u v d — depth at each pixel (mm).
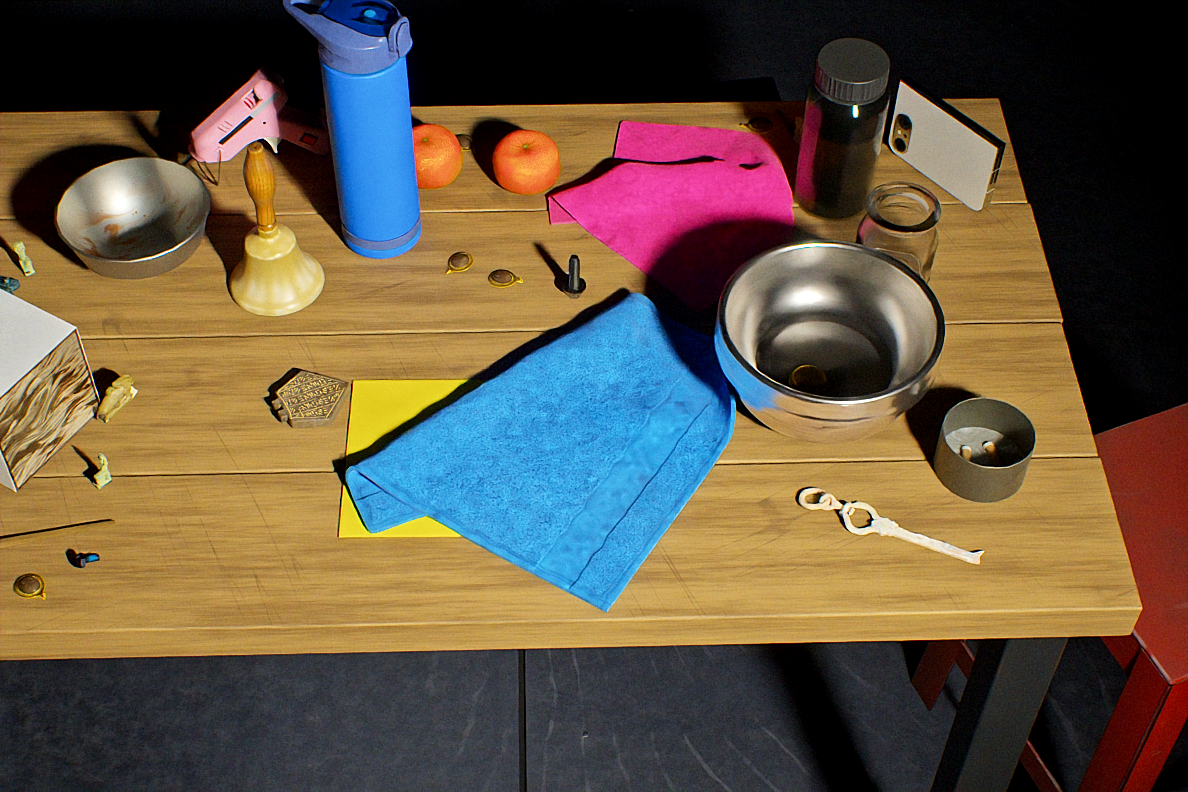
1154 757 1729
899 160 1663
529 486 1399
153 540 1373
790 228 1588
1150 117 2812
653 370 1479
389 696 2118
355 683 2130
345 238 1576
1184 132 2789
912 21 2967
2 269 1562
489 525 1376
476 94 2837
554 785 2043
